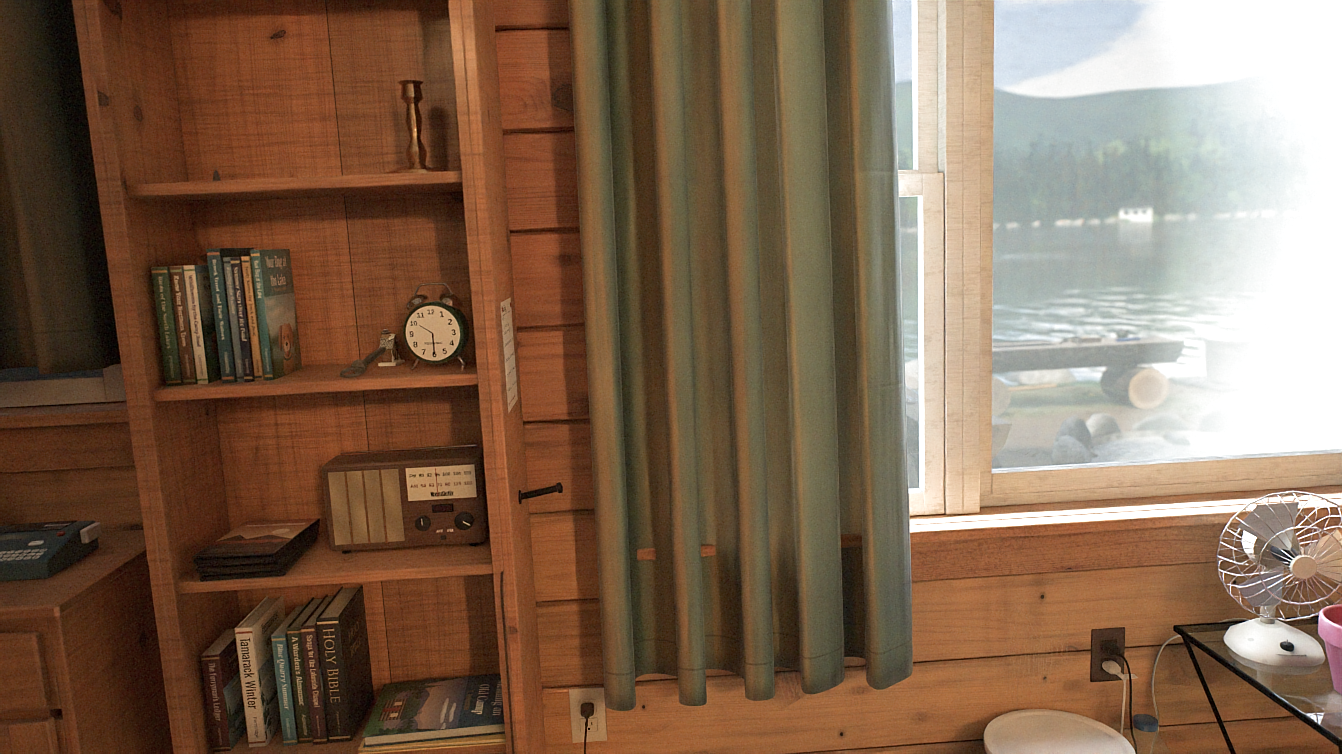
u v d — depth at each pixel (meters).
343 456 1.643
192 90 1.612
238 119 1.623
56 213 1.540
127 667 1.583
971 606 1.871
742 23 1.517
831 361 1.647
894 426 1.659
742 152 1.543
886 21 1.562
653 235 1.681
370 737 1.566
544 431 1.769
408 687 1.728
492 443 1.469
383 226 1.664
